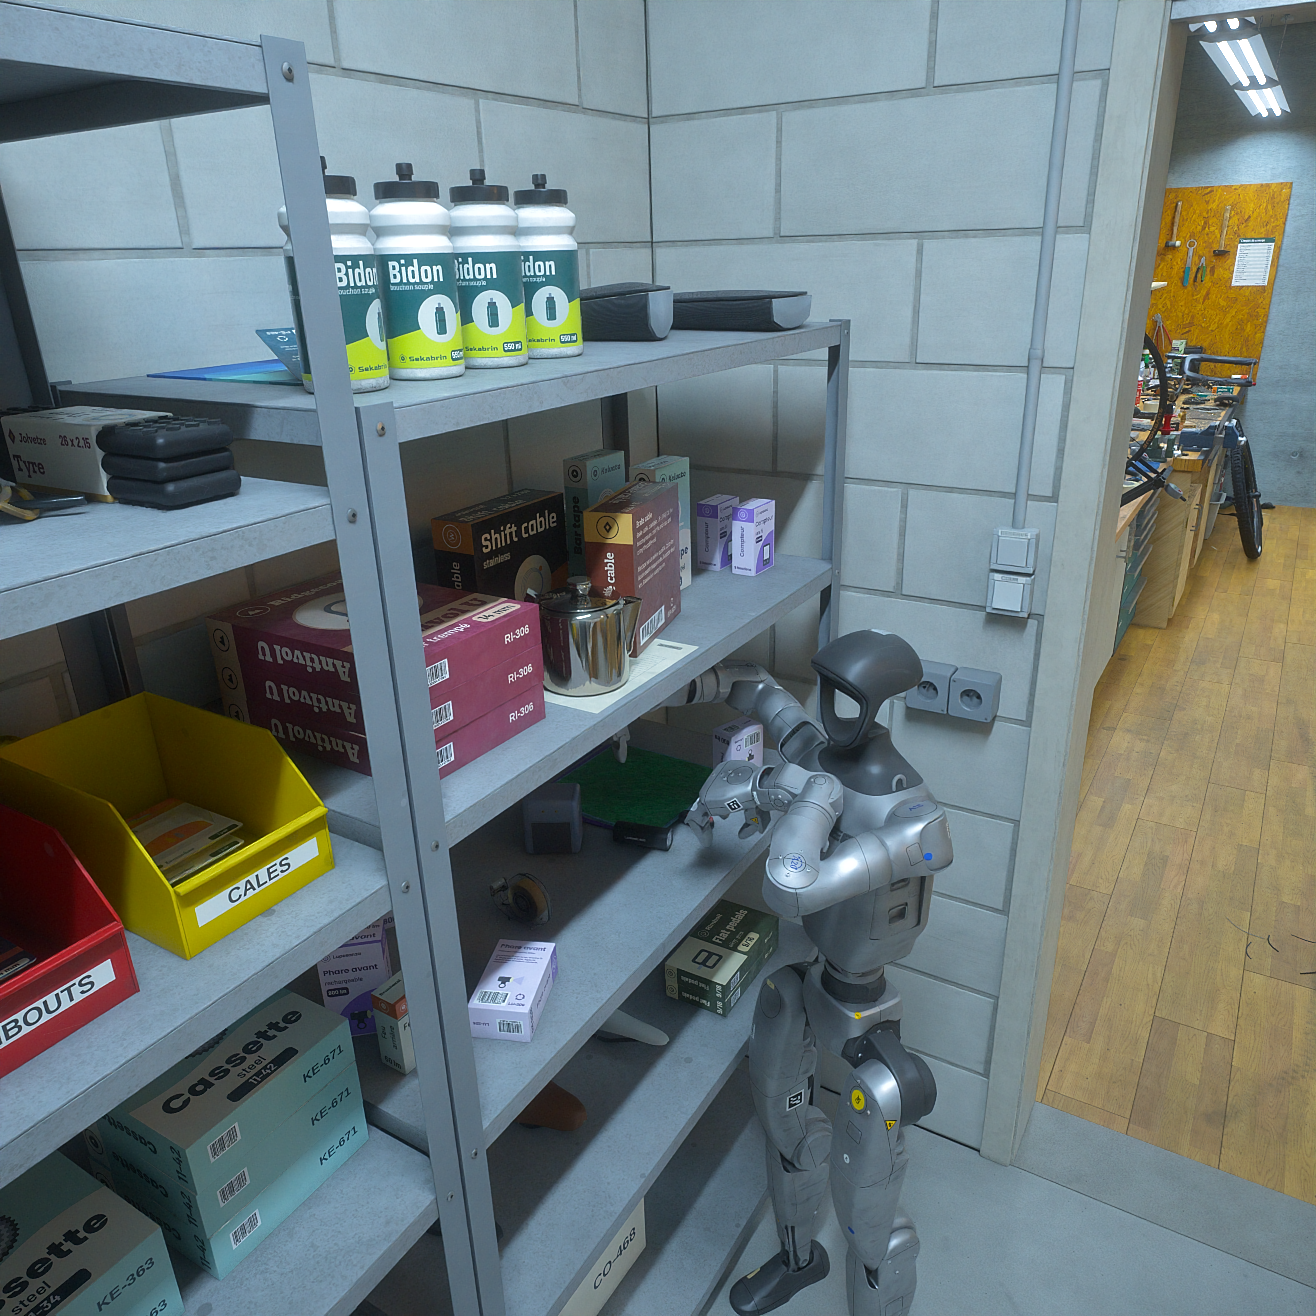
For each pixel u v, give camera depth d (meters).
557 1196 1.441
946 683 1.783
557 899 1.476
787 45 1.617
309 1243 0.992
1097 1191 2.059
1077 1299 1.850
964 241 1.577
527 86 1.508
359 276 0.855
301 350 0.875
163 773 1.018
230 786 0.960
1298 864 3.107
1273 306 6.866
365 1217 1.017
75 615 0.618
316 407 0.742
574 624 1.166
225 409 0.862
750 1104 2.139
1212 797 3.492
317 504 0.759
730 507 1.660
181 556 0.672
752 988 1.836
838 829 1.347
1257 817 3.364
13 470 0.833
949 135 1.539
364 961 1.190
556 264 1.097
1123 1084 2.317
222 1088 0.962
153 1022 0.736
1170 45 1.398
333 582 1.204
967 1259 1.929
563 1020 1.242
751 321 1.411
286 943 0.817
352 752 1.037
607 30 1.643
